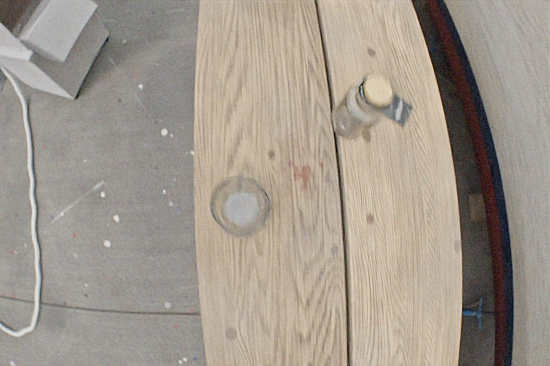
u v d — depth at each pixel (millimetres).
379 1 582
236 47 530
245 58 527
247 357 448
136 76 1170
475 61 774
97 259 1044
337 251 489
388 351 468
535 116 523
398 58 559
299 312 468
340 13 564
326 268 483
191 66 1197
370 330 472
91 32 1037
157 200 1102
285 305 468
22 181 1052
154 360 1002
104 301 1020
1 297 956
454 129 3013
